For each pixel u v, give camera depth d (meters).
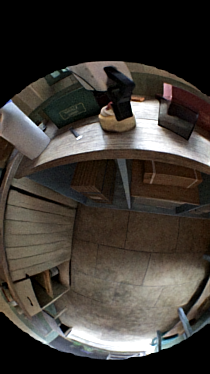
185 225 0.787
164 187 0.476
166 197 0.466
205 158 0.094
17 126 0.071
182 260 0.724
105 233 0.978
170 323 0.419
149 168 0.395
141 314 0.661
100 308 0.806
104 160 0.587
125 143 0.134
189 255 0.710
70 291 0.945
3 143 0.258
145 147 0.124
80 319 0.798
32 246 0.455
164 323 0.466
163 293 0.687
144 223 0.903
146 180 0.470
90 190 0.608
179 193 0.449
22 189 0.371
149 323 0.556
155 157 0.136
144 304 0.704
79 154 0.158
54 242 0.685
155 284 0.746
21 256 0.348
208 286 0.339
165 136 0.119
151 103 0.149
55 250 0.694
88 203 1.011
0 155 0.294
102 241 0.971
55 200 0.677
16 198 0.336
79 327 0.733
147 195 0.493
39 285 0.588
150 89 0.122
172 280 0.702
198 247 0.691
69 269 0.969
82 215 1.073
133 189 0.517
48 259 0.594
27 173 0.233
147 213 0.912
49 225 0.629
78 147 0.158
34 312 0.210
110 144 0.140
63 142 0.178
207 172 0.109
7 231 0.275
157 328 0.449
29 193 0.442
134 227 0.920
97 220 1.021
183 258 0.726
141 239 0.884
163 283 0.723
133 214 0.944
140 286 0.783
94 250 0.973
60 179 0.593
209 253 0.614
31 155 0.191
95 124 0.165
